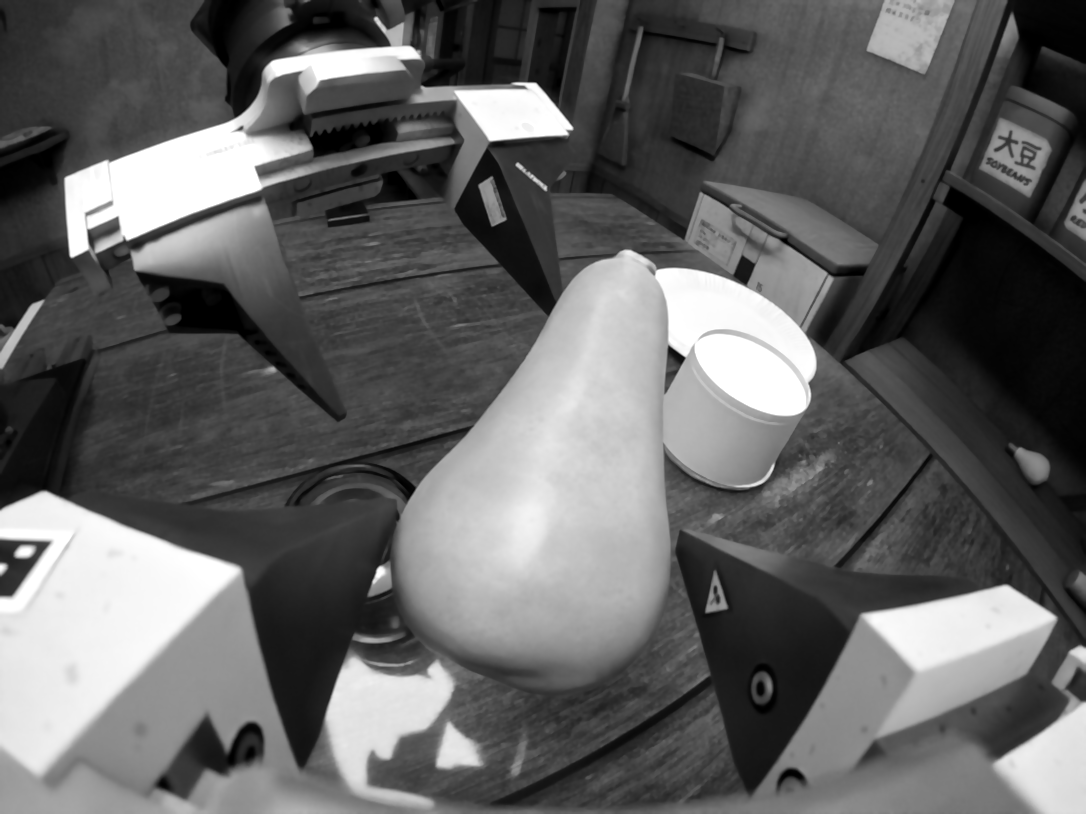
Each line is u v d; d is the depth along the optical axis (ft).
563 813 0.500
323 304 1.326
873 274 1.731
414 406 1.077
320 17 0.351
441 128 0.452
